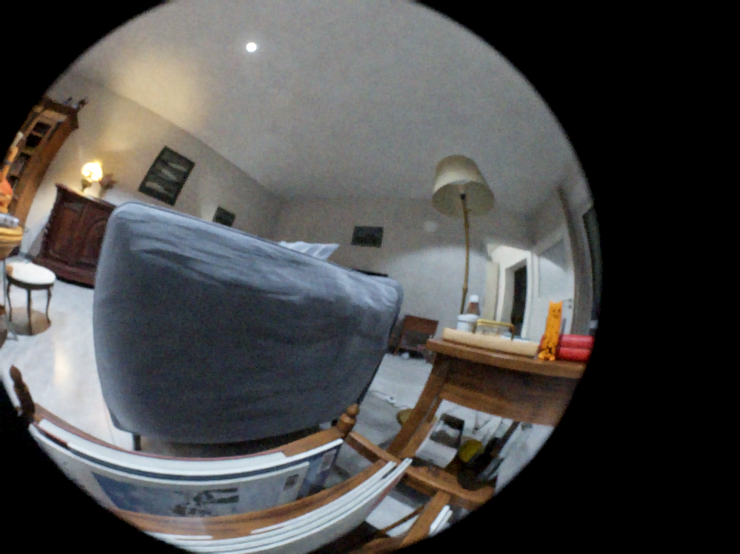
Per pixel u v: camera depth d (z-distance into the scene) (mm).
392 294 503
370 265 2740
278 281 285
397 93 904
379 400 829
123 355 162
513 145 532
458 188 706
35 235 569
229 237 268
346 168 2415
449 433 257
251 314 245
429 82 600
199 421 212
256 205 3560
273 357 269
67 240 834
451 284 1957
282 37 533
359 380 420
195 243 226
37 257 494
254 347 253
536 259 962
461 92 488
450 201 876
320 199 3601
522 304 1985
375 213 2869
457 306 1838
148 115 1363
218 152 2557
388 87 877
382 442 446
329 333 332
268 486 83
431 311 2054
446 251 2081
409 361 1731
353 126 1567
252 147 2356
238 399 244
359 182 2667
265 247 303
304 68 903
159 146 1738
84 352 406
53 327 343
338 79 968
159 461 63
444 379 227
